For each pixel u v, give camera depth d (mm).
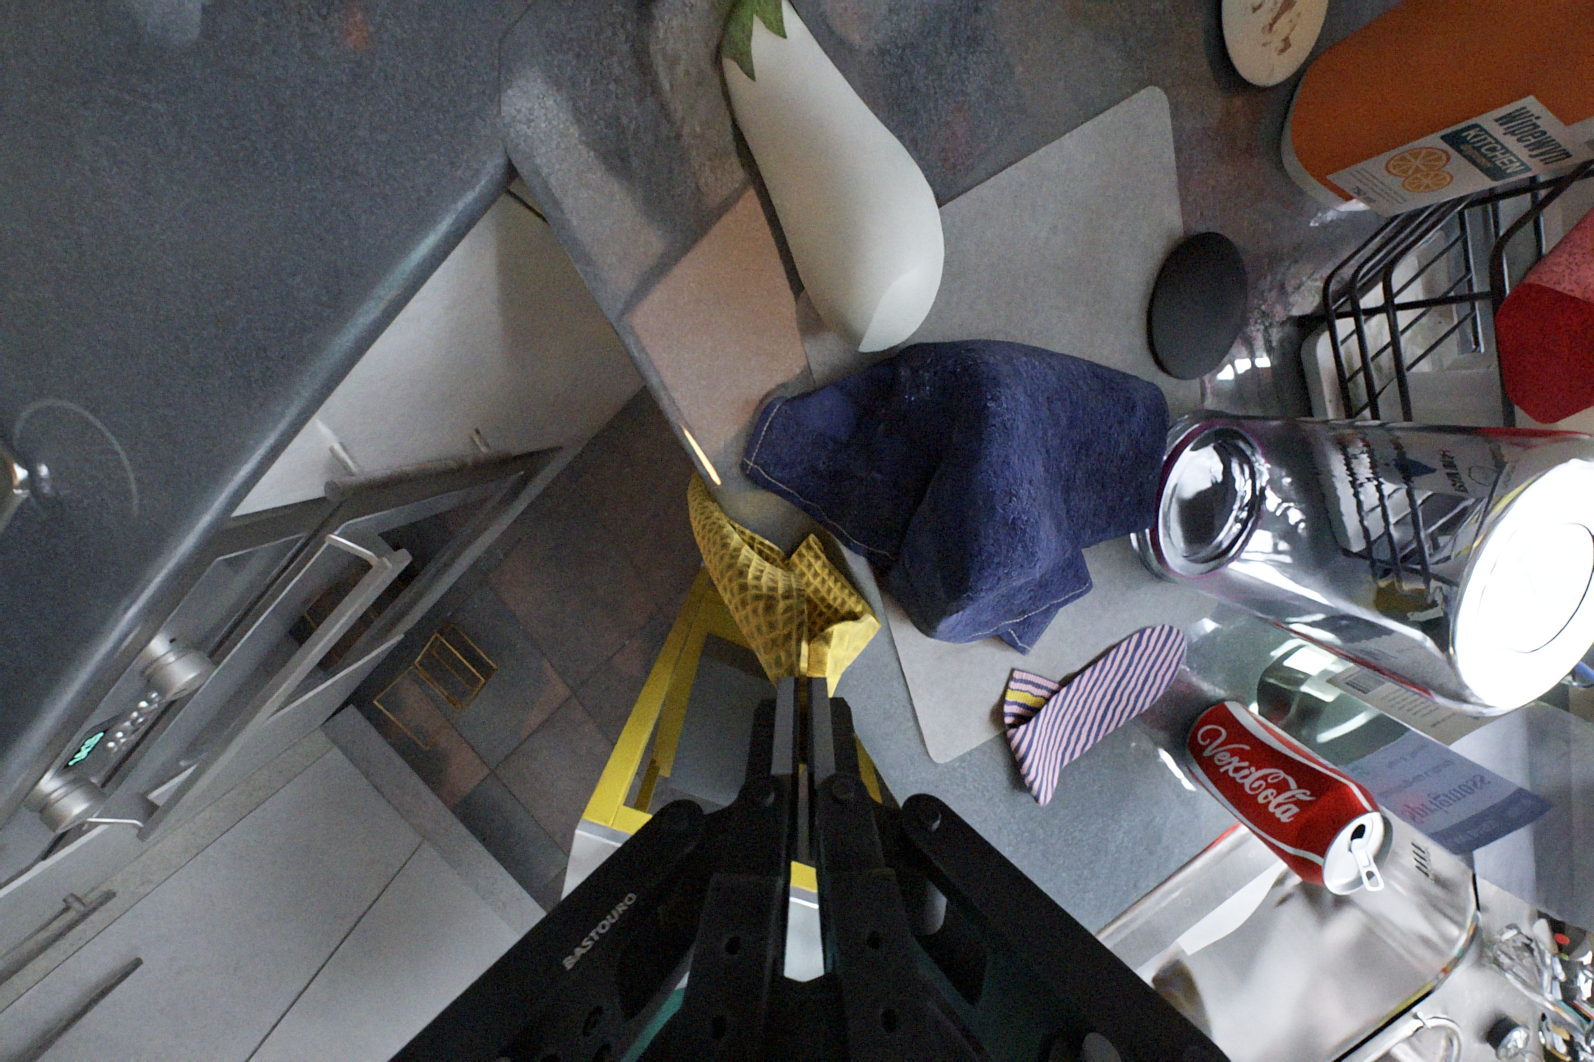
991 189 273
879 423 282
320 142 241
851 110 208
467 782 1337
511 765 1337
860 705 351
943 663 345
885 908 72
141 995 714
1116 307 295
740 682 985
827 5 247
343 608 500
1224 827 414
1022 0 254
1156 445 285
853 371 291
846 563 323
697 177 261
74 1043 642
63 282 244
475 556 1014
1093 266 288
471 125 246
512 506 931
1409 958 528
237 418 268
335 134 241
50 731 318
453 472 476
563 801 1379
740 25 207
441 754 1309
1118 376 276
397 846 1142
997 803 384
